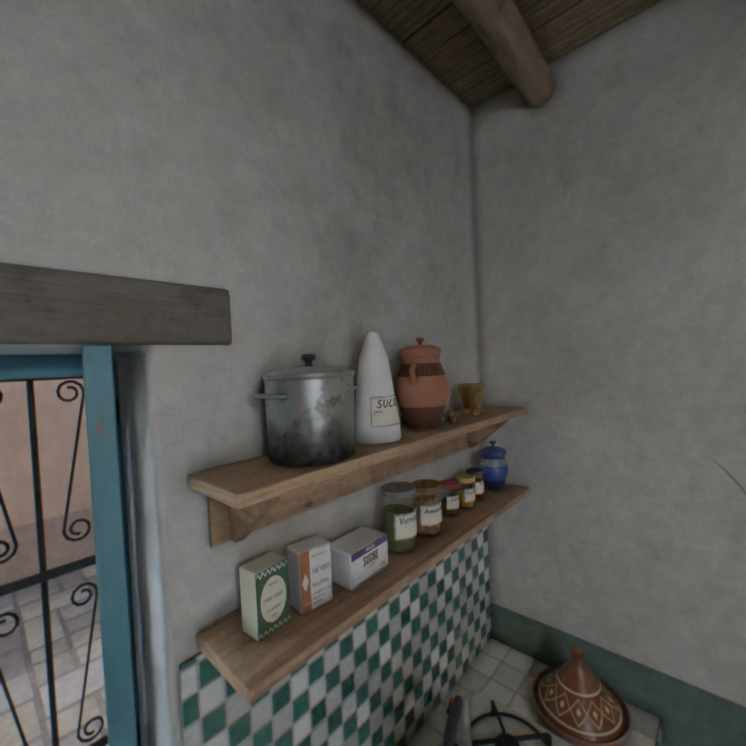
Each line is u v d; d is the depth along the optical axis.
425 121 1.333
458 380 1.475
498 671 1.451
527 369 1.470
